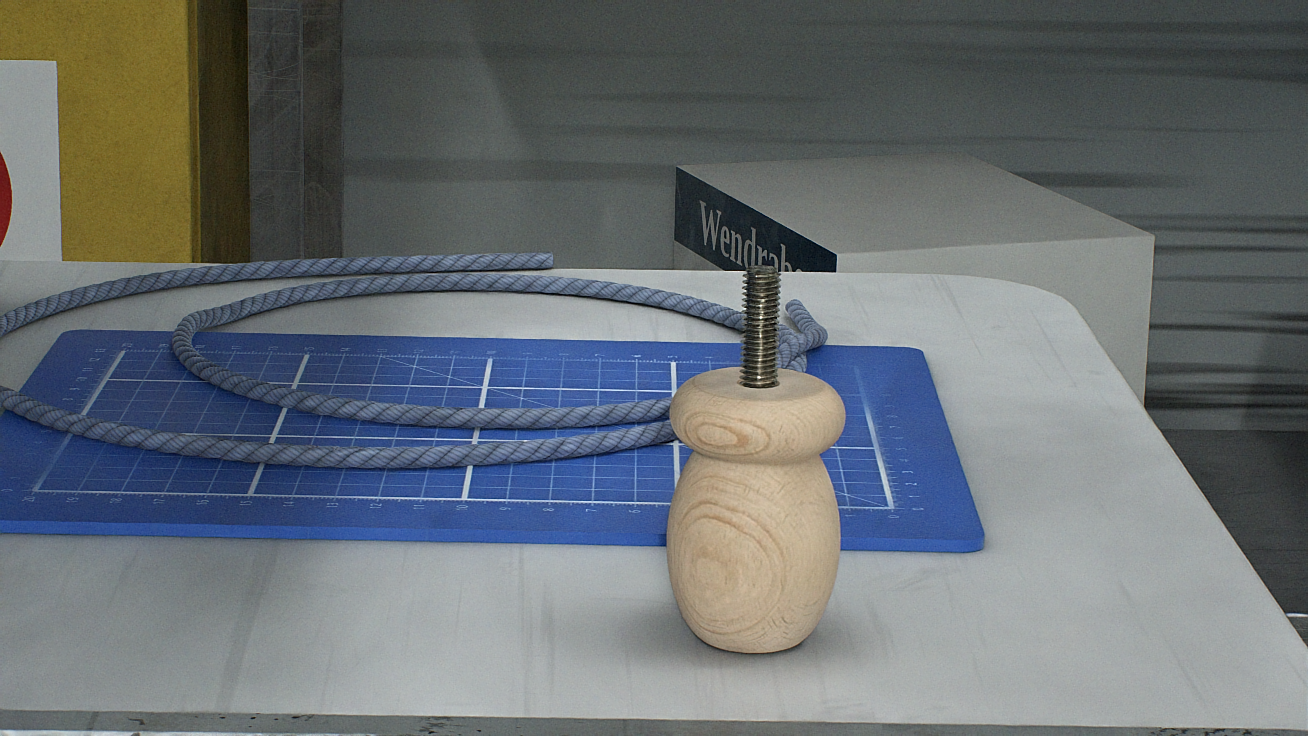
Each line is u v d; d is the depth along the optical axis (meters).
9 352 0.872
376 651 0.647
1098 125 2.787
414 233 2.792
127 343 0.872
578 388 0.837
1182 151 2.795
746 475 0.637
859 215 2.428
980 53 2.767
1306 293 2.832
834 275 0.985
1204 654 0.657
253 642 0.651
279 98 2.223
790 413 0.632
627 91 2.765
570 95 2.765
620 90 2.765
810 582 0.642
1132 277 2.385
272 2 2.205
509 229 2.794
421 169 2.777
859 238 2.349
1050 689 0.635
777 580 0.638
